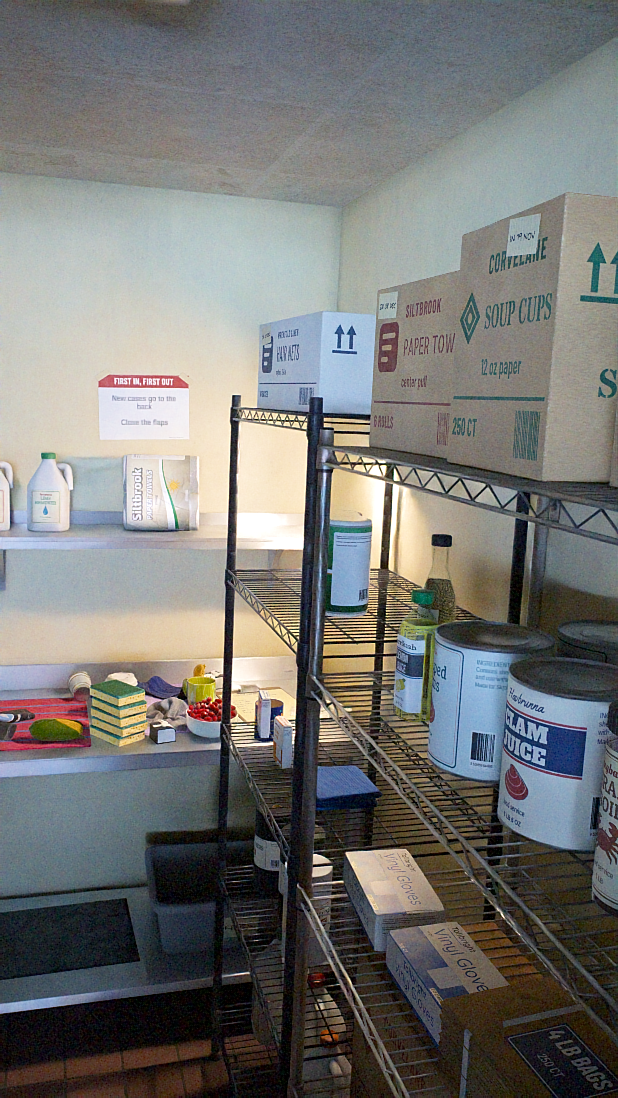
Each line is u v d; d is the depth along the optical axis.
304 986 1.718
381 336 1.522
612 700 0.982
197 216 2.847
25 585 2.891
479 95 1.846
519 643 1.210
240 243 2.894
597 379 0.958
